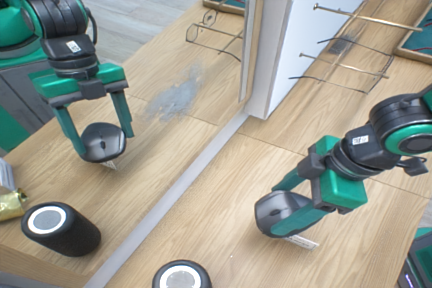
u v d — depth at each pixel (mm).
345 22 1139
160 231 754
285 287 691
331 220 766
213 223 763
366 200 488
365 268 711
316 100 958
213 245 737
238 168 840
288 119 922
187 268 551
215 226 759
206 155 802
